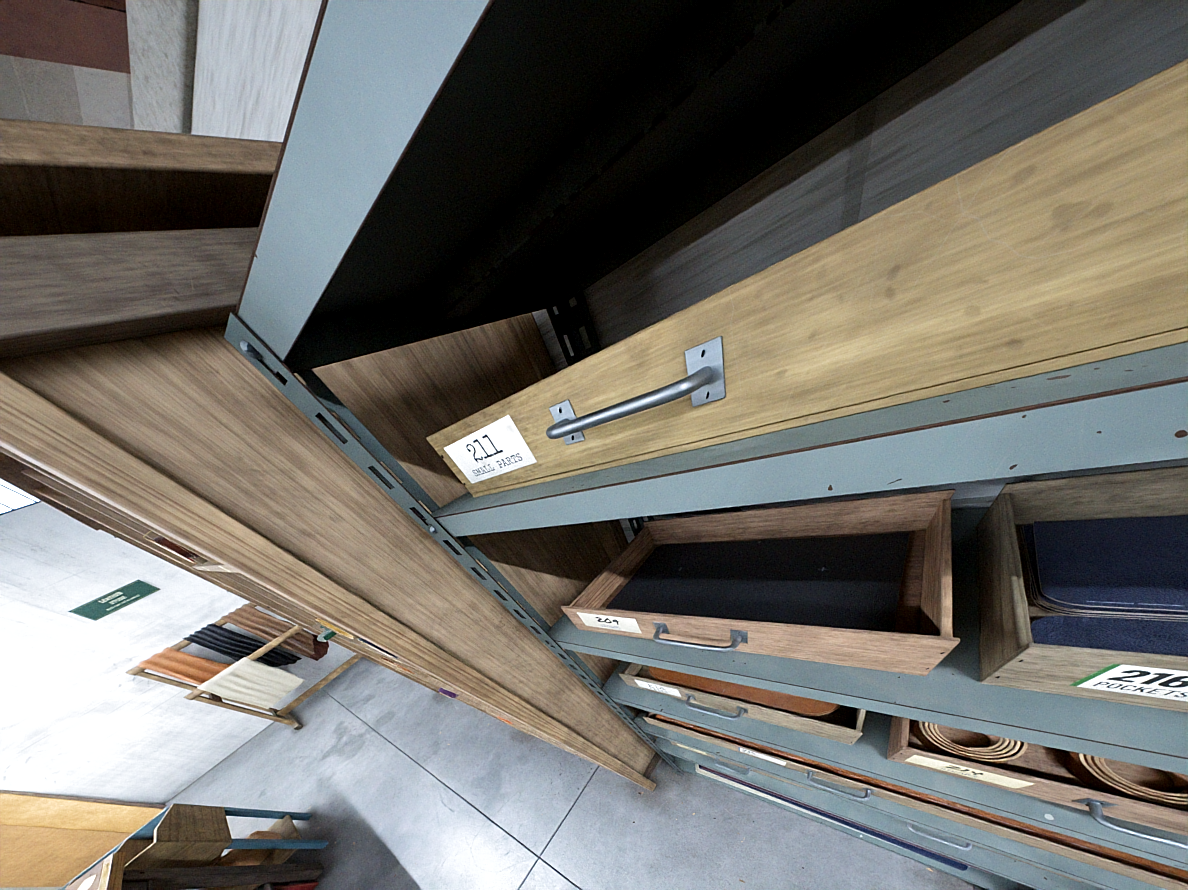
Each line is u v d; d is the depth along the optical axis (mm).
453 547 391
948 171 251
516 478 284
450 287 283
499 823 1602
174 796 2809
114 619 2352
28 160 182
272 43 334
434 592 479
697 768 1313
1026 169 88
